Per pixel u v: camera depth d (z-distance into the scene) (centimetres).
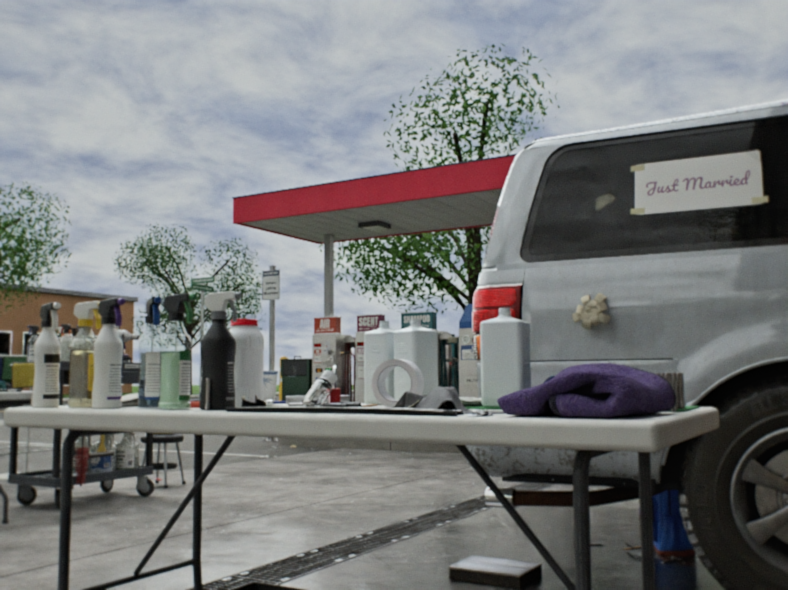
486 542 395.7
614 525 437.3
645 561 163.8
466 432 131.0
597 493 320.2
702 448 267.9
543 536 409.1
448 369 925.7
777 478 259.5
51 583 320.3
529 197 307.8
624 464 277.0
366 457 823.5
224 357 170.5
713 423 159.9
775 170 272.0
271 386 197.6
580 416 125.6
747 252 268.6
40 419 184.5
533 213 306.3
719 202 276.7
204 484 619.4
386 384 195.3
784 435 258.8
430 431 134.3
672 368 272.1
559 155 309.7
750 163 276.2
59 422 181.1
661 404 133.5
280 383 1045.5
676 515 361.7
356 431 141.5
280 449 923.2
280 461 788.9
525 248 304.2
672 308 274.1
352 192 901.0
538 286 296.5
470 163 830.0
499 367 166.9
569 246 297.0
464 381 869.9
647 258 282.7
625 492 324.8
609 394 132.9
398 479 642.8
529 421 126.2
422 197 855.2
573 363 286.9
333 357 957.8
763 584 256.0
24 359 590.2
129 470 543.8
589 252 293.2
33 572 338.4
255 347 182.5
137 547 388.0
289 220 977.1
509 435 127.2
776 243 266.2
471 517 467.8
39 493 574.7
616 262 286.3
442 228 1036.4
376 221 981.3
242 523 451.2
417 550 378.8
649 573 163.3
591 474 284.7
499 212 313.3
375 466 738.8
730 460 263.7
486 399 167.5
